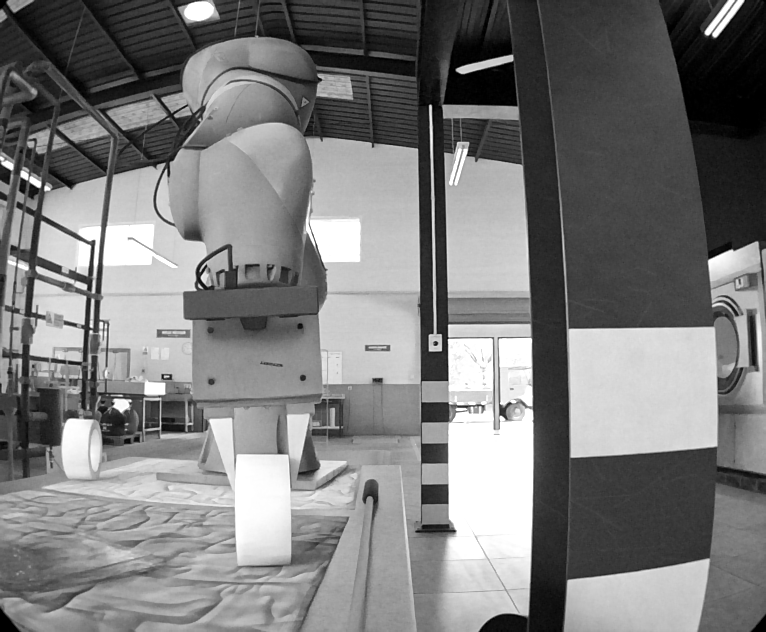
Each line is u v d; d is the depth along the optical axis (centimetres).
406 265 1403.4
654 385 66.8
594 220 69.8
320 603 43.1
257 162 59.6
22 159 323.8
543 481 83.8
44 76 932.1
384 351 1374.8
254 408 105.5
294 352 58.8
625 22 74.0
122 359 1377.4
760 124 444.3
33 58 861.8
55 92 999.9
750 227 482.7
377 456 223.8
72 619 32.8
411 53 1015.0
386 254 1407.6
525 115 91.9
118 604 38.0
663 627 62.2
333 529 68.3
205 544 59.0
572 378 67.0
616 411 66.4
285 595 44.0
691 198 70.1
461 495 560.6
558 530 82.7
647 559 63.7
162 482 98.2
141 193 1437.6
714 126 461.5
